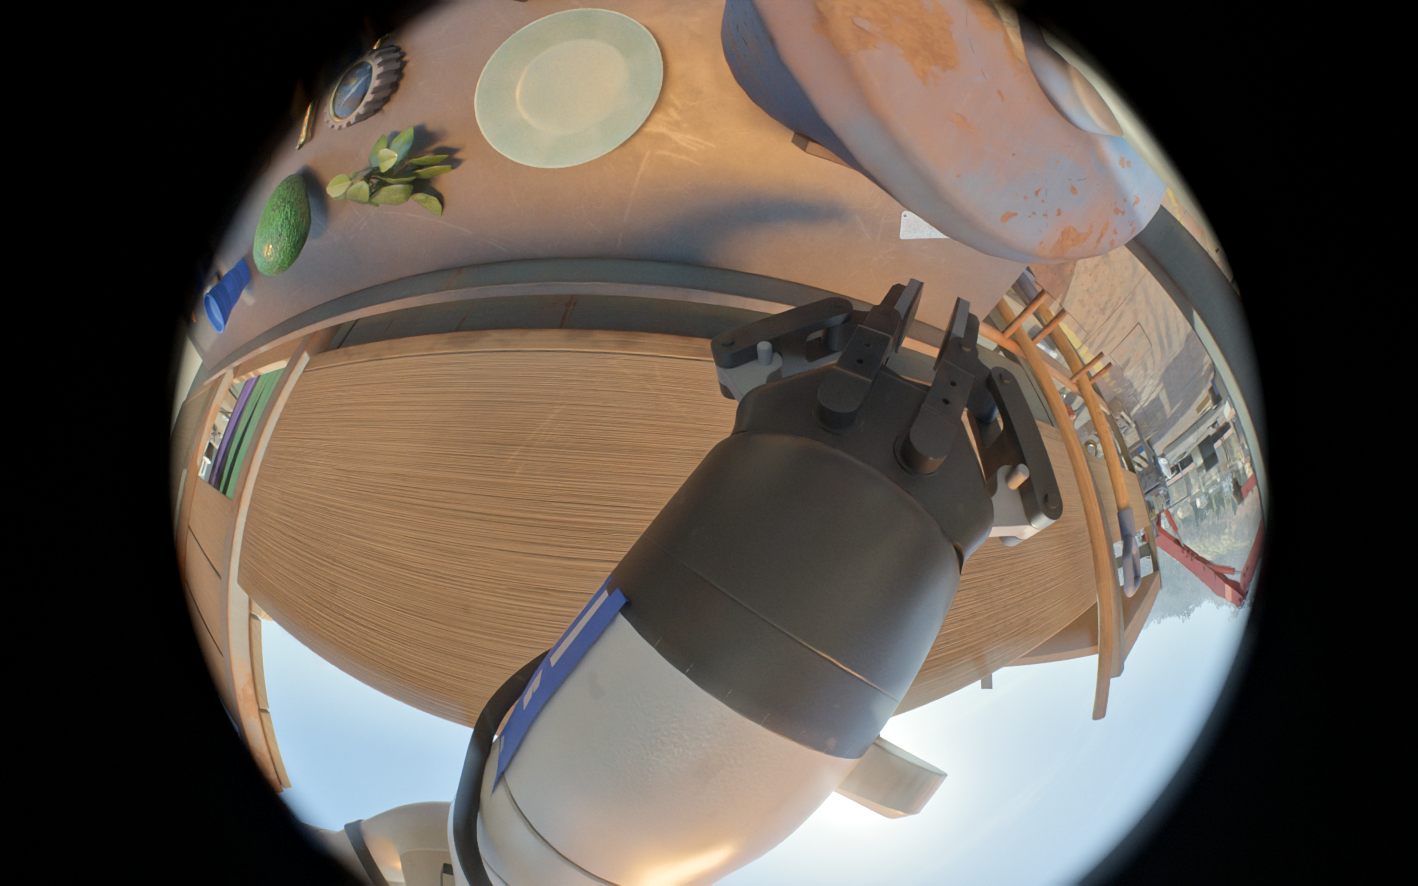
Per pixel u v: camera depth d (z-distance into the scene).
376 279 0.171
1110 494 0.420
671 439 0.243
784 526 0.050
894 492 0.051
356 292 0.168
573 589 0.183
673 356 0.281
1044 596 0.247
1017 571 0.254
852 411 0.081
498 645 0.156
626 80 0.095
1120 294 0.652
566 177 0.155
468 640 0.152
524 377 0.243
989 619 0.224
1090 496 0.255
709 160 0.157
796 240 0.215
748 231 0.210
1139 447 1.558
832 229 0.203
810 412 0.092
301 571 0.115
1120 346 0.931
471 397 0.225
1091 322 0.897
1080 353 1.112
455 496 0.189
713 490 0.061
